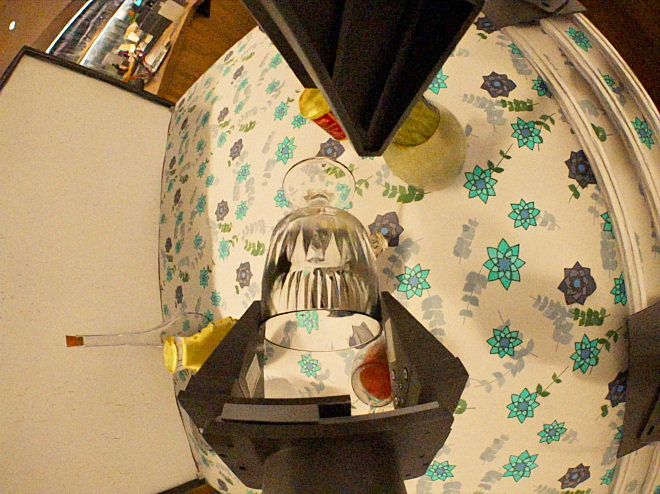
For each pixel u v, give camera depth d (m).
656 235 0.141
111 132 0.596
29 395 0.240
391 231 0.333
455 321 0.277
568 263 0.214
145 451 0.436
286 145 0.450
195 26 1.087
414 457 0.094
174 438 0.526
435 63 0.065
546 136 0.234
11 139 0.291
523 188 0.250
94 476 0.279
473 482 0.218
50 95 0.390
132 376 0.506
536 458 0.184
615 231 0.177
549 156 0.232
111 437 0.381
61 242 0.431
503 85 0.264
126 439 0.412
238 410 0.091
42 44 1.254
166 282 0.644
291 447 0.083
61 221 0.436
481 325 0.261
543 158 0.237
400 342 0.136
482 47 0.279
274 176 0.455
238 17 1.616
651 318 0.125
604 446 0.131
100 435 0.359
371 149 0.106
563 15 0.196
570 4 0.167
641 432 0.089
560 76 0.217
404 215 0.326
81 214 0.492
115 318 0.522
